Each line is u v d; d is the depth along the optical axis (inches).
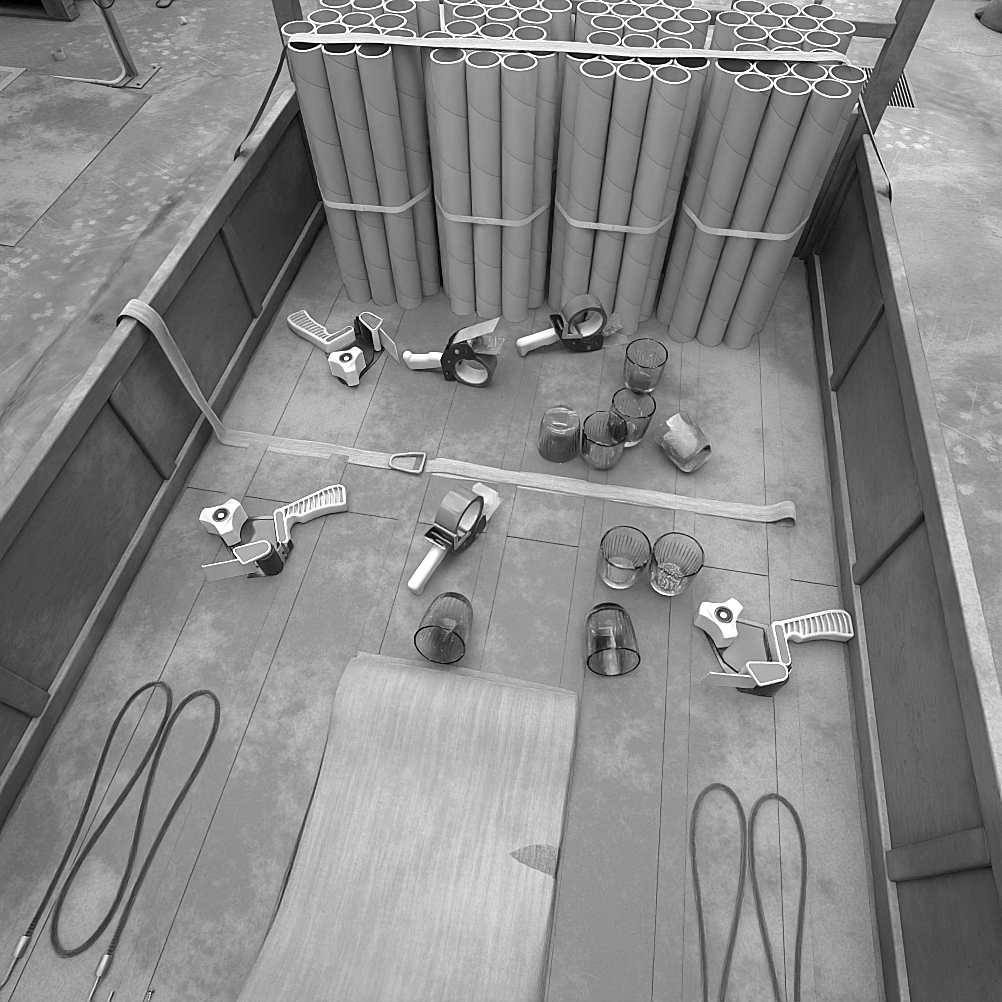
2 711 35.94
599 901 34.72
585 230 49.91
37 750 38.28
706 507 47.69
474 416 52.51
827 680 41.06
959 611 31.02
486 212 50.07
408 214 52.15
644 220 48.37
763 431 51.60
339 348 56.17
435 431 51.58
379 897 34.37
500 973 31.90
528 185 48.18
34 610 37.12
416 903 34.23
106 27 124.07
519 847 35.66
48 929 34.04
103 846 36.10
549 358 55.94
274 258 58.13
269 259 57.29
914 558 36.53
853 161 54.15
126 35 141.10
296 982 31.82
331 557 45.69
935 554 33.72
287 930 33.49
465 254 53.68
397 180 49.44
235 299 52.89
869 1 150.28
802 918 34.05
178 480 48.08
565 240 51.69
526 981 31.99
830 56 42.09
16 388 86.88
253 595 44.15
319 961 32.63
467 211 50.78
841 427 49.52
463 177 48.42
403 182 49.90
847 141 54.12
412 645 42.28
